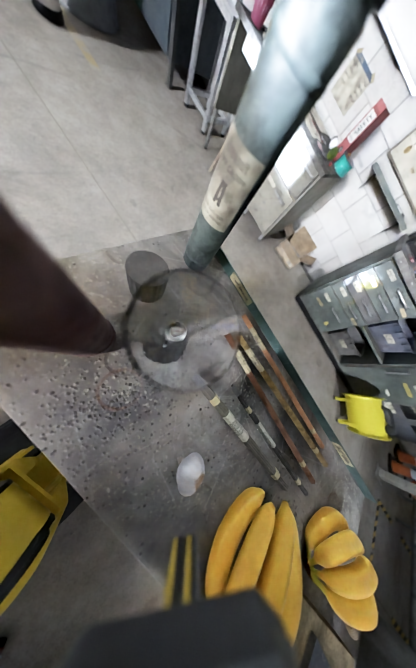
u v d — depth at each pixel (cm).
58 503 35.2
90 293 24.2
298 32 9.7
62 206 92.1
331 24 9.2
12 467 33.1
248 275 158.6
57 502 35.2
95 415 21.5
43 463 46.3
